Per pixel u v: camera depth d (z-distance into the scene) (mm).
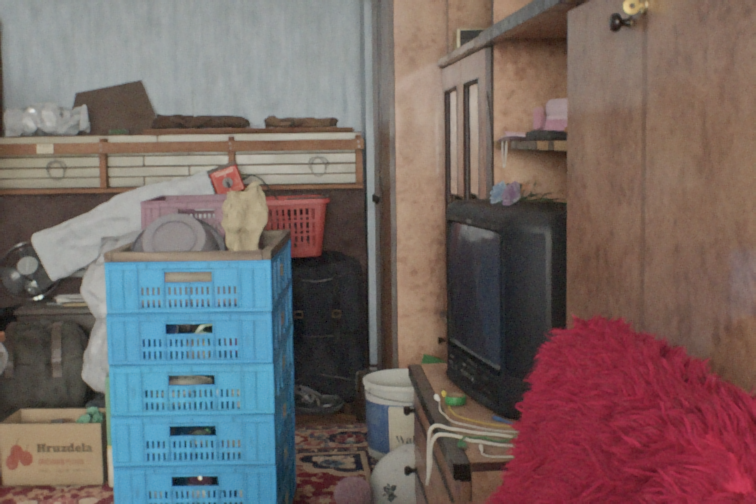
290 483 3107
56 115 4531
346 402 4345
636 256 1571
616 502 1038
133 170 4536
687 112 1349
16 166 4503
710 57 1269
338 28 4972
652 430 967
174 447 2793
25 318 4070
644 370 1068
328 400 4186
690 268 1350
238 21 4938
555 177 2870
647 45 1499
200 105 4965
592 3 1778
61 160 4513
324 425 3997
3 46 4877
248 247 2691
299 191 4497
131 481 2643
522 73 2835
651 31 1481
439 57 3728
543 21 2409
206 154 4566
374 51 4443
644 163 1524
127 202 4199
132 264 2587
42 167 4524
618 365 1153
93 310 3582
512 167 2860
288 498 3006
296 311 4258
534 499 1266
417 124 3747
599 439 1100
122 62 4921
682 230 1376
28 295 4463
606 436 1069
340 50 4983
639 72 1538
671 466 873
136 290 2593
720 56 1238
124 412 2625
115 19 4899
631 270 1596
